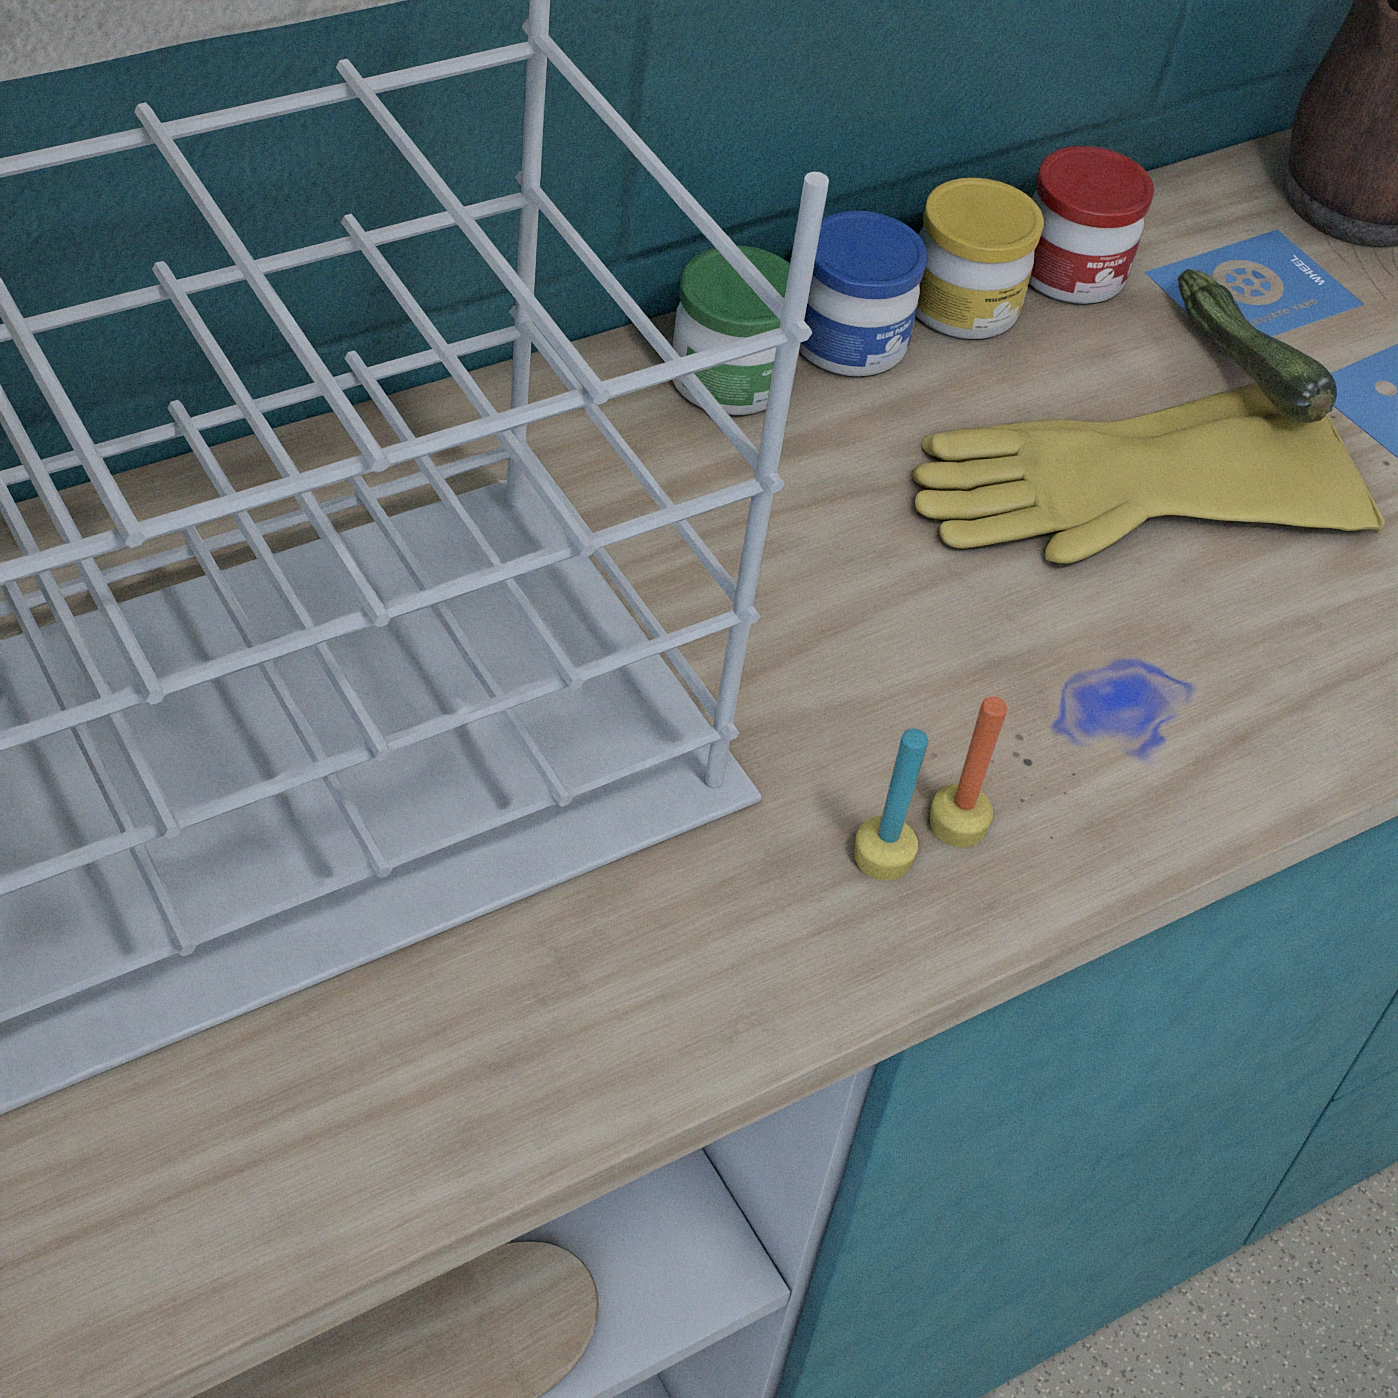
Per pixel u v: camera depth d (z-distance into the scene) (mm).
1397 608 1304
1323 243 1558
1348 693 1251
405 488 1223
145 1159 979
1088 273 1457
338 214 1236
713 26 1286
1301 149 1544
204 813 939
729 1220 1406
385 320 1312
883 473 1344
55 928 1051
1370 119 1484
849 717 1202
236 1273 946
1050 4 1427
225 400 1290
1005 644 1252
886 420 1379
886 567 1287
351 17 1149
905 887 1124
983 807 1140
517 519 1276
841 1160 1263
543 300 1371
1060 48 1463
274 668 1108
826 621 1251
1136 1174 1528
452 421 1339
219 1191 971
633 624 1226
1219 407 1410
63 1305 929
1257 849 1165
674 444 1344
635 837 1122
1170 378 1436
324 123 1187
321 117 1183
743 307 1321
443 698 1175
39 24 1059
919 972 1088
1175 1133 1508
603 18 1238
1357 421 1421
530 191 1113
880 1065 1179
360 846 1101
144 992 1031
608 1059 1036
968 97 1448
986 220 1407
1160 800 1182
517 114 1254
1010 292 1418
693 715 1184
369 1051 1027
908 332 1399
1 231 1129
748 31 1303
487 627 1214
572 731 1167
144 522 806
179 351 1245
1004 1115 1299
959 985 1085
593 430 1346
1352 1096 1684
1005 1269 1521
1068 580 1294
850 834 1145
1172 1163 1556
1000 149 1503
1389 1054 1655
